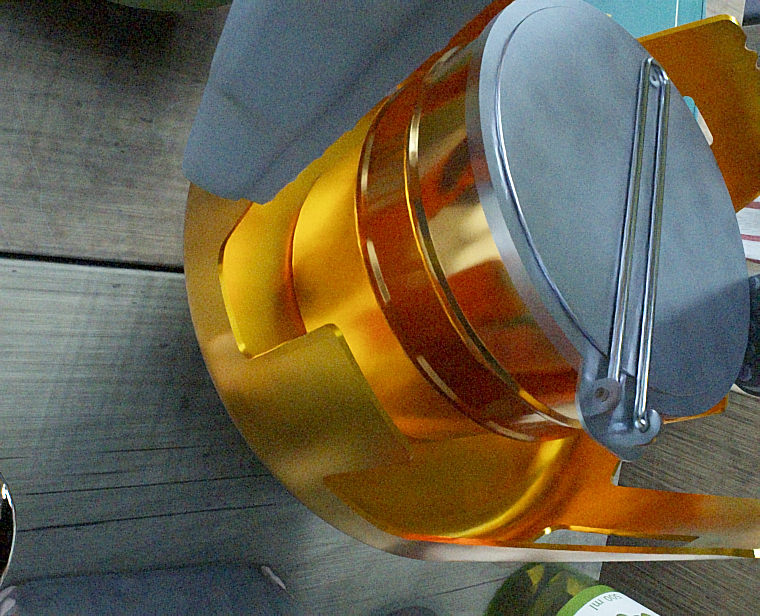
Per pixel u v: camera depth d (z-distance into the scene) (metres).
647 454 0.348
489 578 0.314
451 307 0.097
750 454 0.305
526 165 0.092
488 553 0.103
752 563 0.299
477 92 0.091
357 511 0.106
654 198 0.111
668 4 0.288
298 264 0.128
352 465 0.096
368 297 0.113
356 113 0.060
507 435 0.115
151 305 0.209
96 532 0.210
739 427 0.310
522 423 0.110
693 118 0.133
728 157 0.150
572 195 0.097
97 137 0.193
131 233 0.202
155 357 0.213
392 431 0.086
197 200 0.111
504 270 0.090
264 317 0.125
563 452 0.163
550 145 0.097
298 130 0.063
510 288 0.090
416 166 0.100
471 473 0.146
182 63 0.203
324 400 0.091
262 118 0.063
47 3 0.180
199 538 0.230
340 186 0.123
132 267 0.211
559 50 0.106
